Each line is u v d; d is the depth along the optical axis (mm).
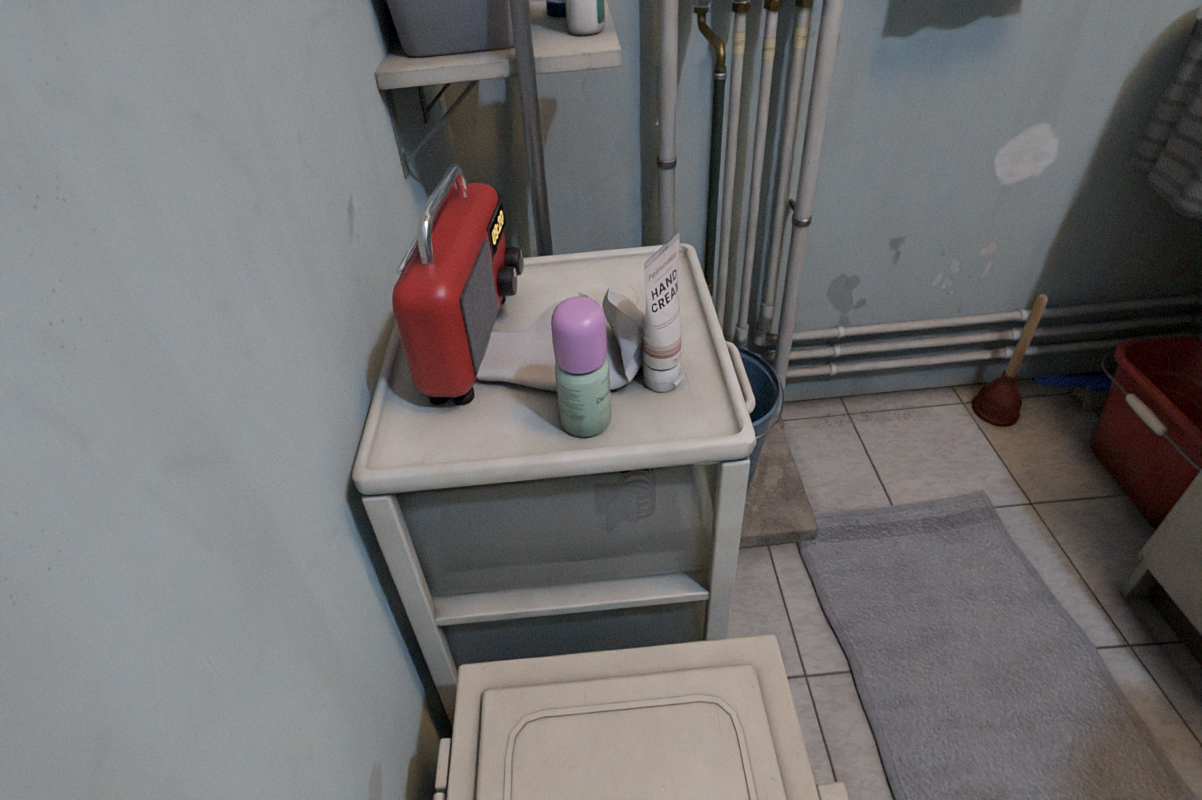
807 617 1240
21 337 257
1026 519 1364
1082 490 1408
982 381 1664
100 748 282
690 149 1259
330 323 571
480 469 534
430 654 693
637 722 561
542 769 539
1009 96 1234
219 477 384
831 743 1077
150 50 349
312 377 525
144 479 320
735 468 550
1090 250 1449
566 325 498
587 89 1181
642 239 1369
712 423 564
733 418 563
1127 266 1481
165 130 356
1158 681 1117
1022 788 1007
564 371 528
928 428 1566
